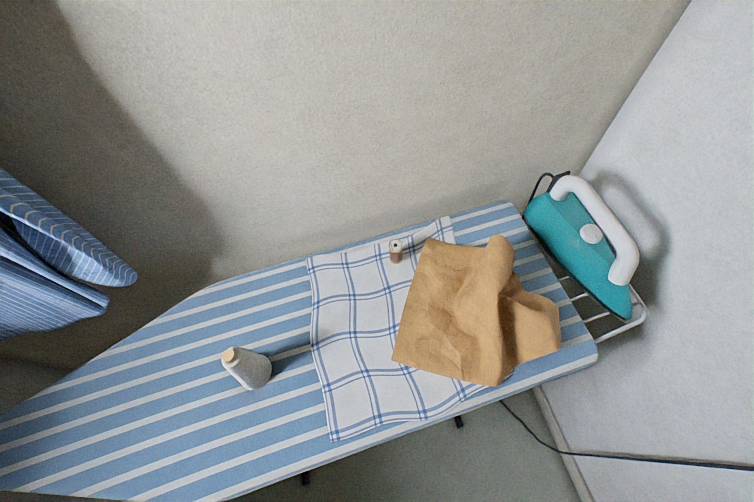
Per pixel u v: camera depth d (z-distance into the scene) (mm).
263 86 455
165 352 623
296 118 508
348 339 624
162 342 633
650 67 618
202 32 387
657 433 794
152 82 415
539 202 715
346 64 462
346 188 661
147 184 529
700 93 550
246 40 405
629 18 529
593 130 726
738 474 637
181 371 604
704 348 636
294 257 801
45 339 793
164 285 749
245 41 406
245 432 550
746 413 596
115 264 531
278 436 546
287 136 528
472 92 558
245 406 571
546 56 541
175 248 663
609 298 636
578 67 577
